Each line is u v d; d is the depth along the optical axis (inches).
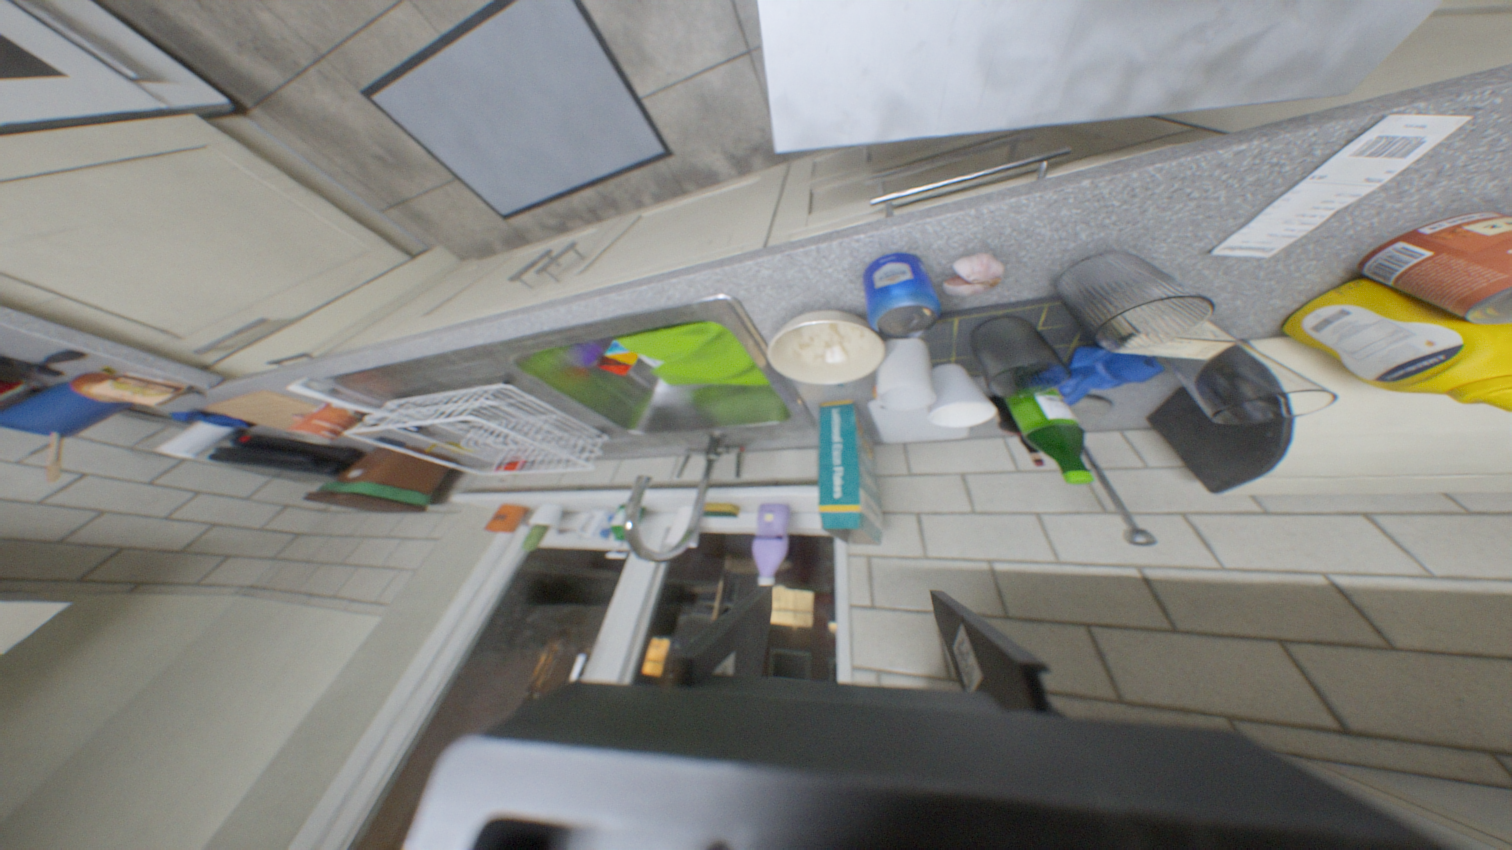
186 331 32.59
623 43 31.91
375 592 38.46
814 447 34.90
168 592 40.82
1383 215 12.35
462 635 38.66
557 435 37.19
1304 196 11.93
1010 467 27.89
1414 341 12.94
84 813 30.28
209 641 40.84
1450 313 12.67
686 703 2.03
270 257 37.94
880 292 13.16
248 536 46.32
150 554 40.27
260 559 46.85
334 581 41.66
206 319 33.67
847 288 16.87
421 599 38.91
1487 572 17.41
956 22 9.54
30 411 31.03
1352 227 12.78
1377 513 20.06
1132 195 12.33
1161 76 10.20
